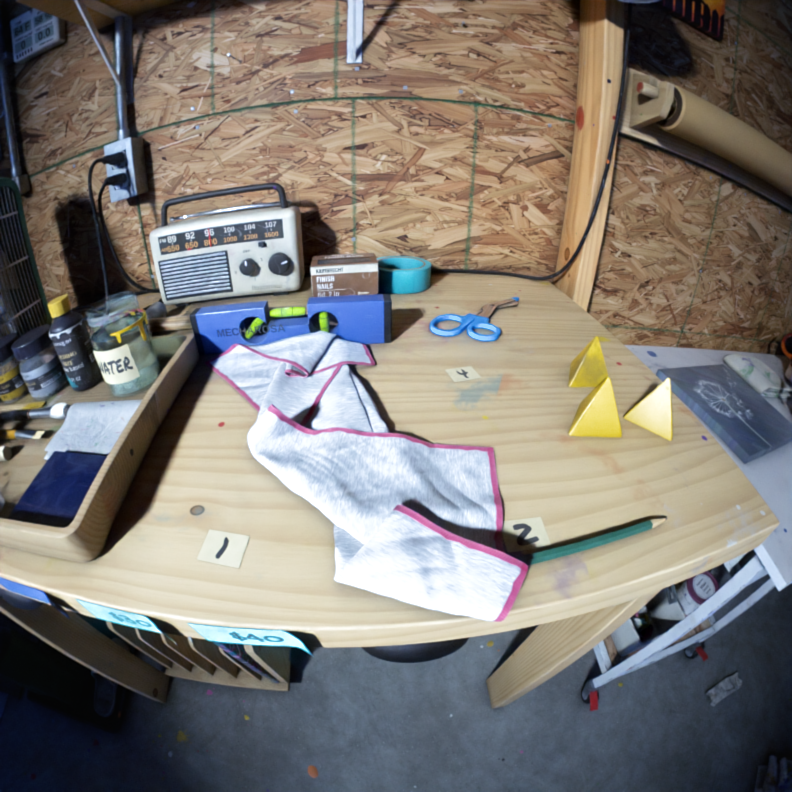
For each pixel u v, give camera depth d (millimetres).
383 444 276
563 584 191
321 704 765
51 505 193
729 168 506
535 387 357
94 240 533
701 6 293
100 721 572
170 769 530
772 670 629
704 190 561
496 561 187
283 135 493
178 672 722
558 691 777
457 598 175
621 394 352
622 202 591
